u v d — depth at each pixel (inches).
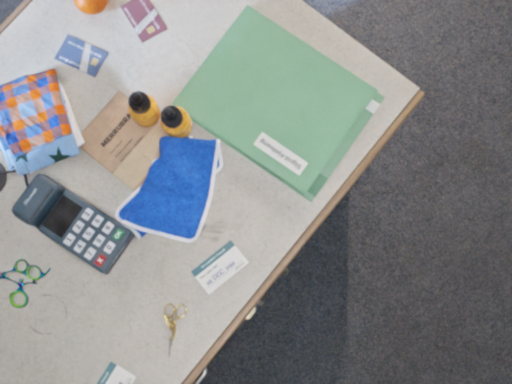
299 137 36.14
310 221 35.66
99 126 36.39
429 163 66.29
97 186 35.96
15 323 34.60
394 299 63.81
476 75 68.01
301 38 37.57
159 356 34.33
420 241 64.85
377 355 62.84
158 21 37.67
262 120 36.31
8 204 35.75
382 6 69.35
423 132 66.87
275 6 37.92
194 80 36.71
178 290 34.95
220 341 34.46
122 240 34.08
